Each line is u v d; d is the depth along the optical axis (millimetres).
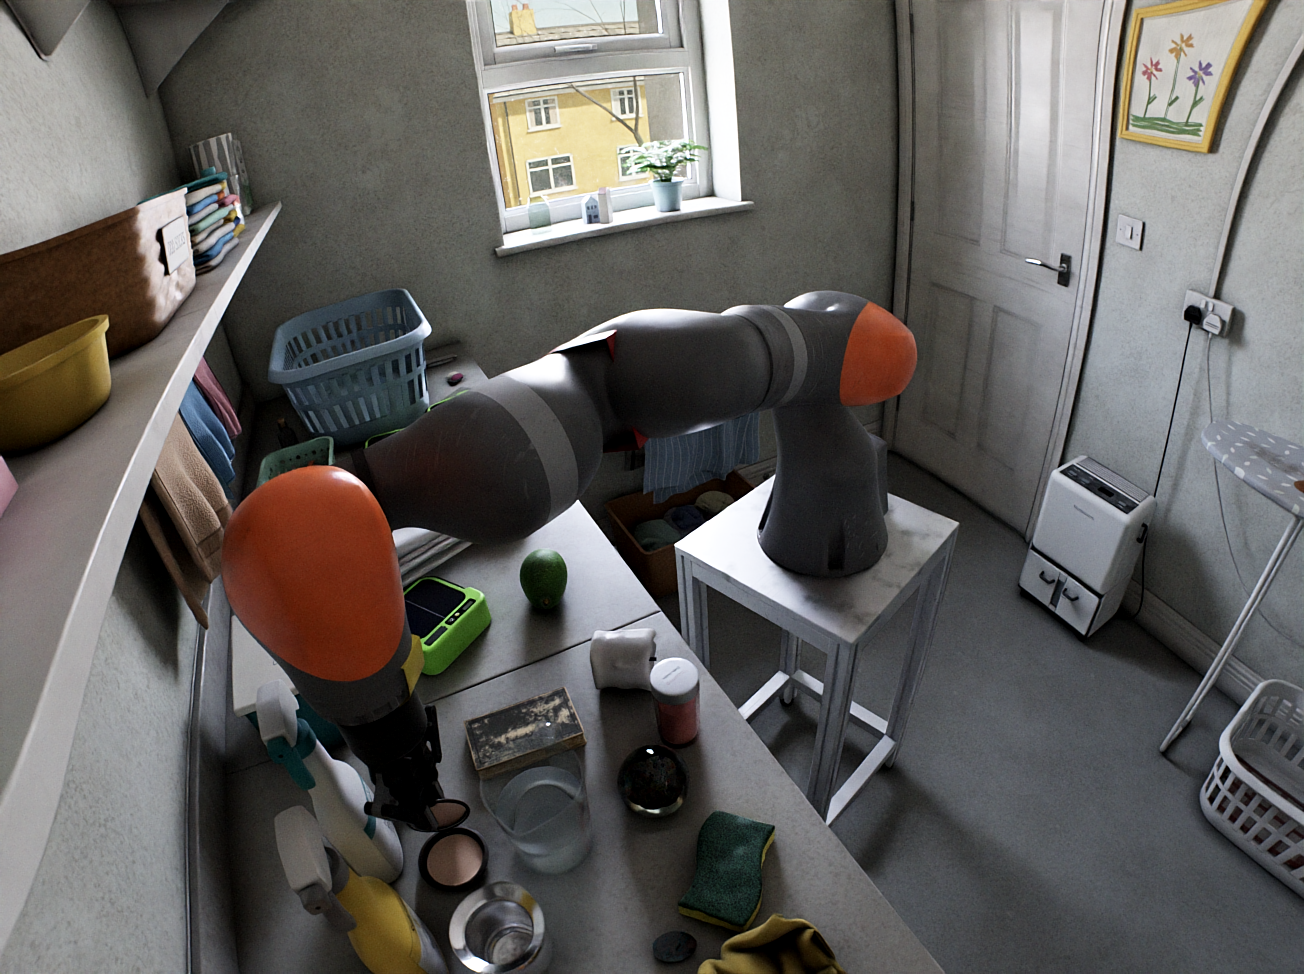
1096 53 1345
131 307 420
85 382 311
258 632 417
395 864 597
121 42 973
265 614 398
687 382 617
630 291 2058
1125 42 1262
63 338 345
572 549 1035
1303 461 1057
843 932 526
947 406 2494
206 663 793
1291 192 1079
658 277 2076
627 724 754
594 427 572
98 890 383
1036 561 1943
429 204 1663
